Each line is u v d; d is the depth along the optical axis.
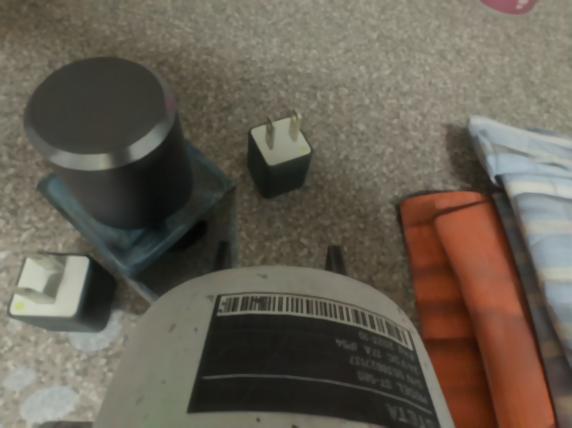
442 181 0.219
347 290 0.084
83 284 0.141
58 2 0.250
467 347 0.161
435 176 0.220
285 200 0.202
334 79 0.246
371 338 0.074
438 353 0.164
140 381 0.068
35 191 0.189
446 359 0.162
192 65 0.238
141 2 0.259
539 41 0.288
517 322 0.151
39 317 0.134
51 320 0.135
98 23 0.246
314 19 0.271
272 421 0.056
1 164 0.194
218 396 0.060
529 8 0.292
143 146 0.073
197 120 0.220
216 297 0.079
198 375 0.064
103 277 0.156
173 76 0.232
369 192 0.210
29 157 0.197
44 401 0.150
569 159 0.186
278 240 0.192
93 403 0.151
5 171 0.192
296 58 0.251
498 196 0.194
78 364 0.157
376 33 0.271
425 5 0.292
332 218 0.201
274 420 0.056
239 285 0.082
